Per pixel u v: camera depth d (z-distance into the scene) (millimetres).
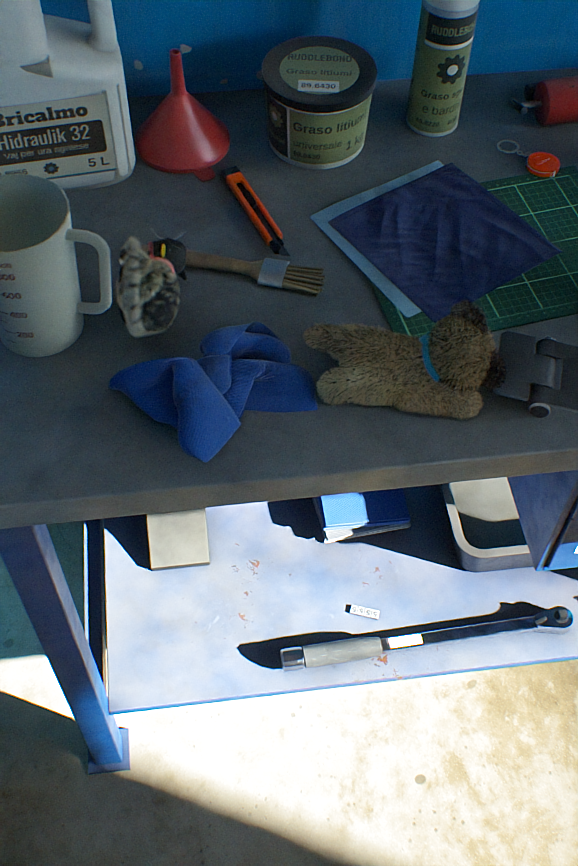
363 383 962
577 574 1664
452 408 968
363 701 1723
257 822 1603
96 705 1436
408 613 1618
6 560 1074
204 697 1530
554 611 1596
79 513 943
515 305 1070
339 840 1589
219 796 1625
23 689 1725
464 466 964
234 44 1241
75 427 970
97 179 1155
